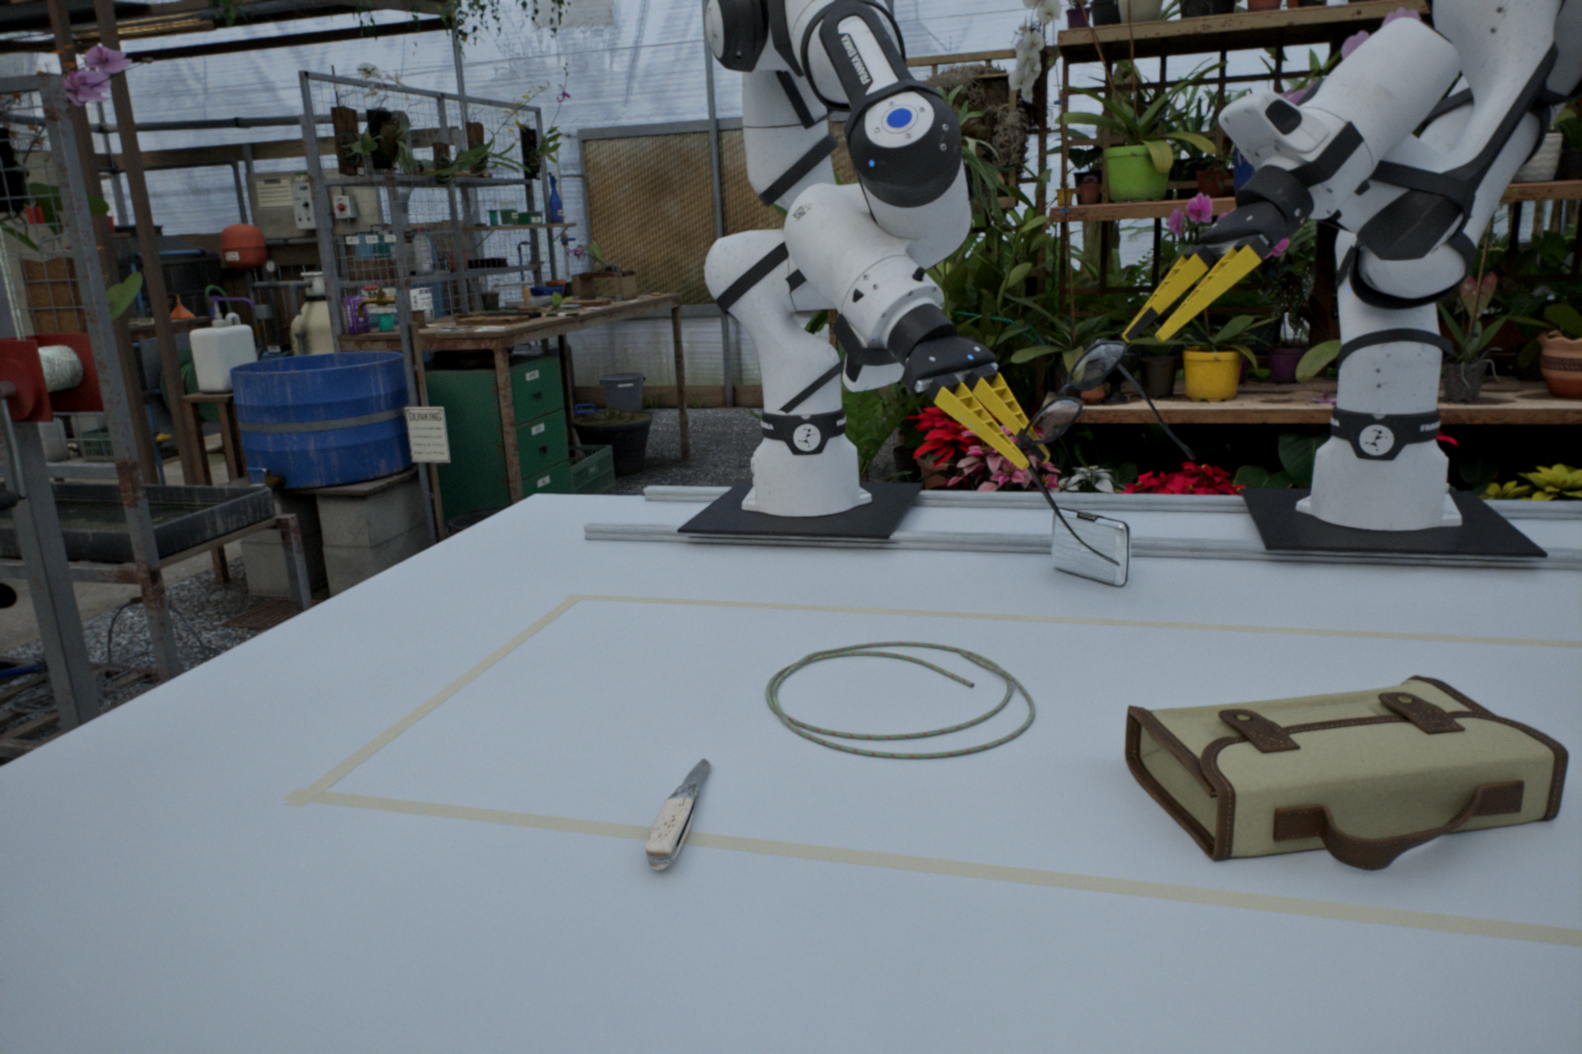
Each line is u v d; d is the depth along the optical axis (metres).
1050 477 3.434
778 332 1.552
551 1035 0.635
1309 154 0.978
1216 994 0.641
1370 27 3.936
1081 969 0.668
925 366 1.026
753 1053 0.614
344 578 3.912
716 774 0.925
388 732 1.033
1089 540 1.338
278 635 1.302
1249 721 0.823
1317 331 3.975
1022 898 0.739
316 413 3.745
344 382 3.763
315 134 4.123
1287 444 3.348
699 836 0.832
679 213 7.288
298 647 1.261
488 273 5.396
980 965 0.676
